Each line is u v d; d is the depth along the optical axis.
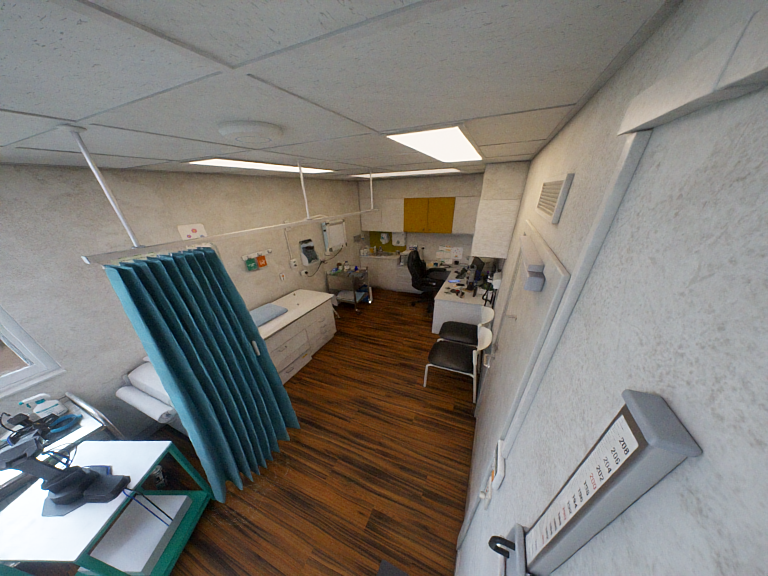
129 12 0.294
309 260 3.448
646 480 0.197
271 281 2.999
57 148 0.994
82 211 1.536
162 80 0.463
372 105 0.637
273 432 1.651
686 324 0.199
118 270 0.872
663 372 0.213
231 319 1.246
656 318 0.234
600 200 0.427
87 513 1.012
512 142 1.221
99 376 1.752
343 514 1.543
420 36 0.360
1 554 0.902
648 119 0.267
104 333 1.733
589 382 0.334
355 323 3.807
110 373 1.803
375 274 4.952
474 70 0.469
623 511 0.225
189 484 1.736
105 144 0.956
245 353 1.383
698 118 0.234
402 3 0.296
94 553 1.260
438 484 1.682
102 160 1.314
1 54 0.366
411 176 3.678
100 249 1.637
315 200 3.434
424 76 0.486
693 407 0.179
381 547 1.393
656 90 0.263
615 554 0.224
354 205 4.372
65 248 1.502
